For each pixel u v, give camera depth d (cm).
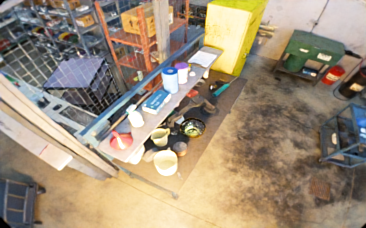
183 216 208.3
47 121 105.2
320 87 363.1
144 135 139.7
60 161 148.5
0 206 173.3
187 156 168.0
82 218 200.7
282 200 221.4
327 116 313.4
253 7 183.1
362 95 340.2
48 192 217.6
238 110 316.5
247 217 208.3
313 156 262.4
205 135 183.1
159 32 161.1
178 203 218.1
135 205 214.6
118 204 214.3
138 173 156.4
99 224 197.7
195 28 285.3
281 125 298.3
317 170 247.9
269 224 202.6
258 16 216.4
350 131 235.7
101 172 204.5
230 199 222.4
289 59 350.7
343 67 356.0
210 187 231.9
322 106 328.7
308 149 270.1
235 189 230.7
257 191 229.2
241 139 279.3
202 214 210.3
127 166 160.1
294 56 337.1
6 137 266.3
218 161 255.4
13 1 57.7
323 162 256.0
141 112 154.0
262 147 271.3
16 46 443.7
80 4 269.5
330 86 366.8
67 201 212.4
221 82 230.0
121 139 128.2
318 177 241.1
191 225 201.8
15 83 198.6
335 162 236.8
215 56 209.0
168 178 154.5
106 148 131.7
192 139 179.7
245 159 258.3
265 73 384.8
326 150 255.0
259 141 277.8
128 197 220.5
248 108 320.1
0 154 246.5
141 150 156.5
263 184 235.3
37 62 394.3
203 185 233.4
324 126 279.9
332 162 239.1
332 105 331.3
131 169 158.5
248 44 257.3
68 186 224.9
